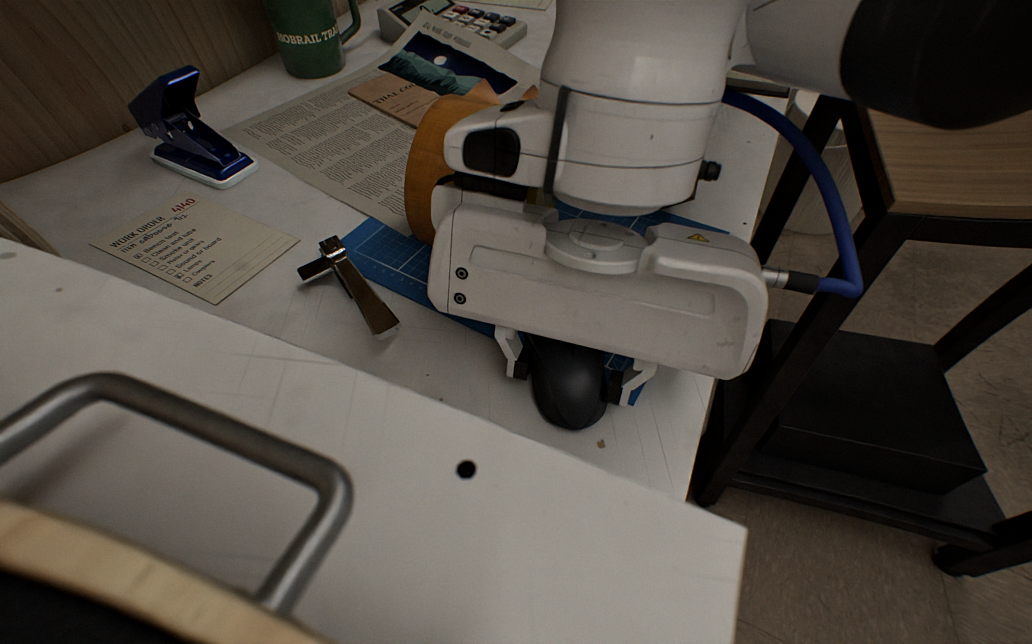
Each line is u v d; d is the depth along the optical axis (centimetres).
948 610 100.9
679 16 21.8
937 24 18.9
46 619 14.0
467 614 15.6
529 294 32.3
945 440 93.6
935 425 95.4
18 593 14.4
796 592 101.0
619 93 23.1
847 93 23.4
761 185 55.0
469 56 72.1
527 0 88.7
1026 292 98.7
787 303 148.8
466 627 15.3
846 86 23.0
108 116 59.9
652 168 24.7
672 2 21.4
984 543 94.8
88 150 59.1
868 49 20.9
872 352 105.7
